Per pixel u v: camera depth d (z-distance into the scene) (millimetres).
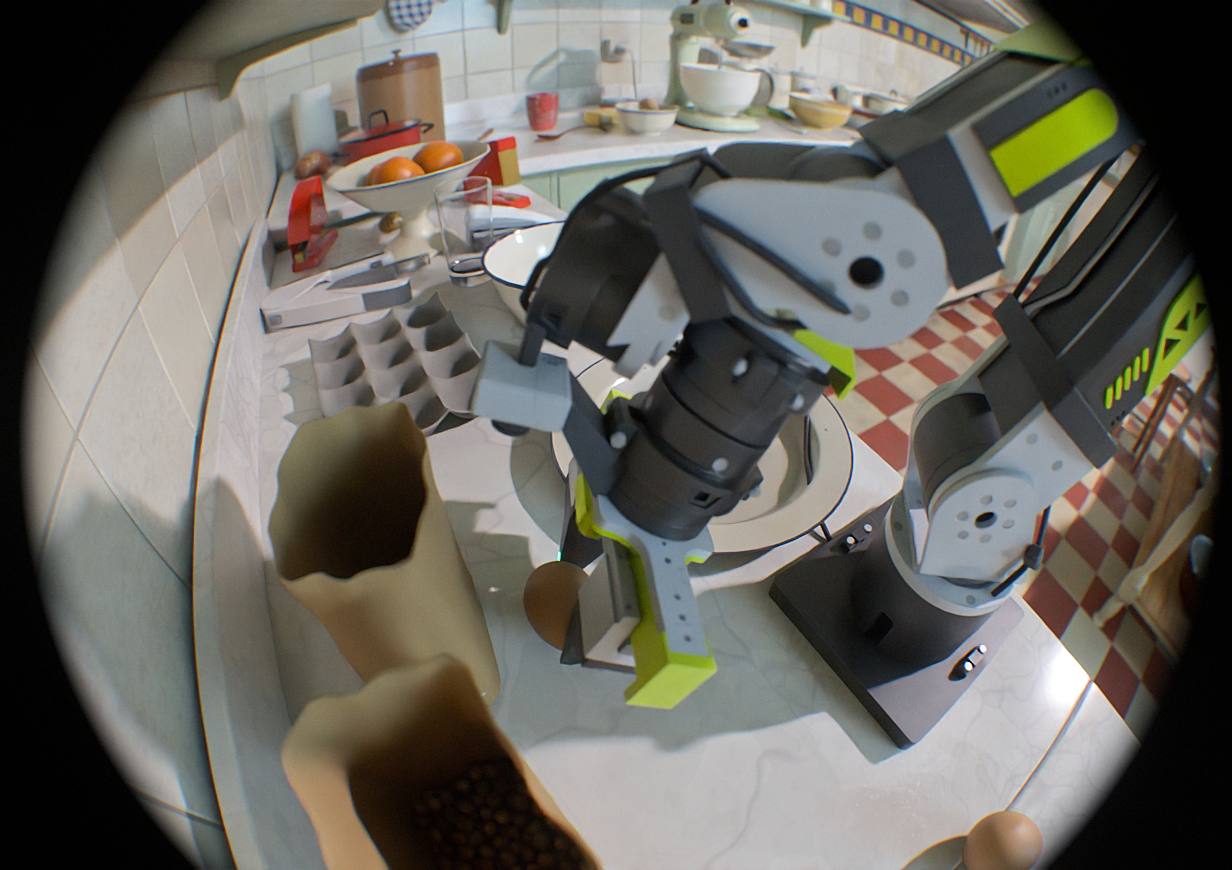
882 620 294
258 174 816
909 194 131
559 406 201
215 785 147
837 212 138
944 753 237
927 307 148
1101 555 1288
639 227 190
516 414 201
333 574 235
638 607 210
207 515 259
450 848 183
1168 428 1824
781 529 344
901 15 1750
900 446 1684
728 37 1056
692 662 184
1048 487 185
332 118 1048
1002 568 218
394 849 145
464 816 196
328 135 1056
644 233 189
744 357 188
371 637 191
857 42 1781
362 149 815
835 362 196
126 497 190
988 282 2425
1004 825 166
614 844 216
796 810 226
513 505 381
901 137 133
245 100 692
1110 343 133
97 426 172
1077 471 174
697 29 1100
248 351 458
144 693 143
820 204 138
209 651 196
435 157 629
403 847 157
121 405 205
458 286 624
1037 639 283
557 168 986
